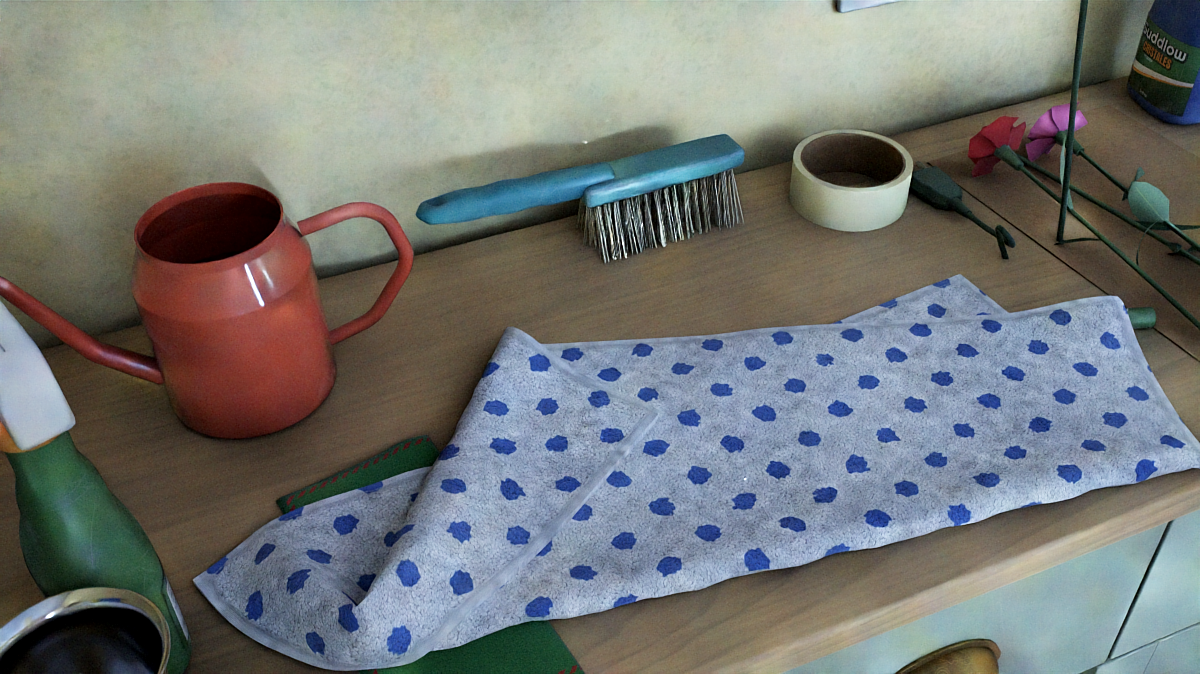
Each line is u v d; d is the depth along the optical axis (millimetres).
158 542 675
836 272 858
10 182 747
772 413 735
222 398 709
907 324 799
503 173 890
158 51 733
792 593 639
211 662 612
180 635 593
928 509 665
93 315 826
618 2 841
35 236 775
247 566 649
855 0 912
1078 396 742
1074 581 734
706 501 680
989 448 707
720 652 611
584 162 914
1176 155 968
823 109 978
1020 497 671
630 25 856
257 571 641
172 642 587
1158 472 690
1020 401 739
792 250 879
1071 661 809
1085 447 702
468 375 779
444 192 880
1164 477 699
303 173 824
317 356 736
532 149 888
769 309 826
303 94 788
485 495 671
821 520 660
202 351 685
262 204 731
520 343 759
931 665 714
